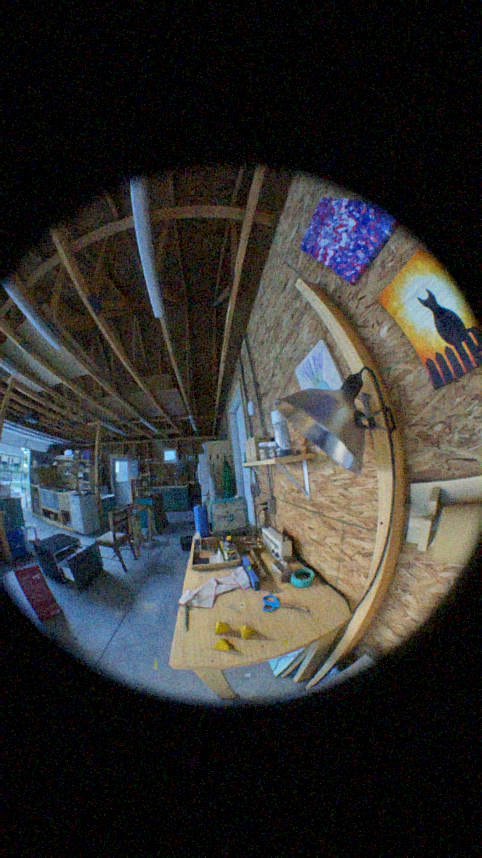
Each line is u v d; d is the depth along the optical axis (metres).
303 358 0.538
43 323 0.417
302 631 0.148
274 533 0.705
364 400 0.212
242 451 2.301
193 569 0.567
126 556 1.554
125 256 0.795
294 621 0.198
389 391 0.214
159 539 2.365
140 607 0.660
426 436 0.127
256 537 0.913
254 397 1.234
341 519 0.363
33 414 1.401
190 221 0.526
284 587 0.383
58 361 0.983
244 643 0.146
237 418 2.538
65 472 2.410
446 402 0.073
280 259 0.444
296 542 0.618
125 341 2.782
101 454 5.053
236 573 0.532
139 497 2.753
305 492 0.564
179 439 5.632
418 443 0.147
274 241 0.400
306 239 0.214
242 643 0.147
